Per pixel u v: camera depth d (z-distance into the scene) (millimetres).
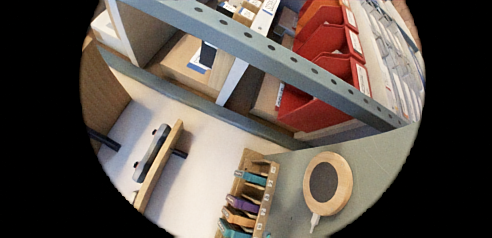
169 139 335
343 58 398
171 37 573
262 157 481
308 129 471
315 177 239
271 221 290
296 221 233
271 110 504
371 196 149
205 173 429
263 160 382
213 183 424
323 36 505
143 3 194
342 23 584
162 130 342
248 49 209
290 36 744
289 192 293
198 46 506
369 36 415
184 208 365
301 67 222
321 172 233
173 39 573
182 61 459
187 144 449
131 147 387
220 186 426
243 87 587
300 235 206
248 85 600
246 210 341
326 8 559
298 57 230
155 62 503
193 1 206
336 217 175
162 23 466
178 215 350
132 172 359
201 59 395
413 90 440
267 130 512
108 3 275
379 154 171
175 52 464
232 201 325
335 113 354
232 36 201
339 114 352
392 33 653
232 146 495
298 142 533
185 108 497
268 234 155
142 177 284
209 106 478
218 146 480
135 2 196
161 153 315
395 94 355
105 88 303
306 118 416
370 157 181
